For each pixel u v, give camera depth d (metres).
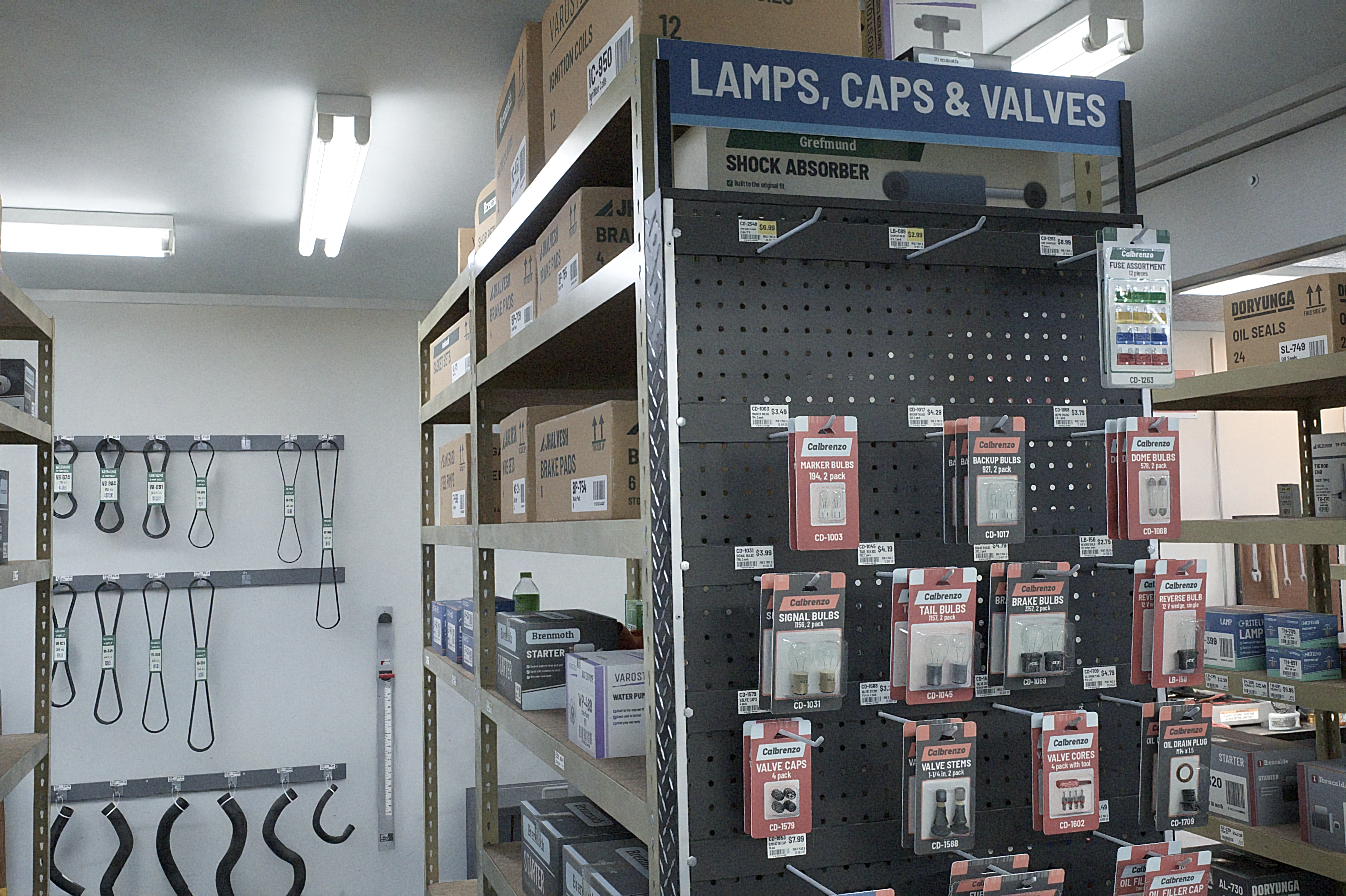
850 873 1.396
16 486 4.757
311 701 5.010
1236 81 2.803
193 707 4.793
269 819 4.830
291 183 3.443
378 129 2.995
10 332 3.198
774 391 1.412
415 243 4.205
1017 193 1.664
